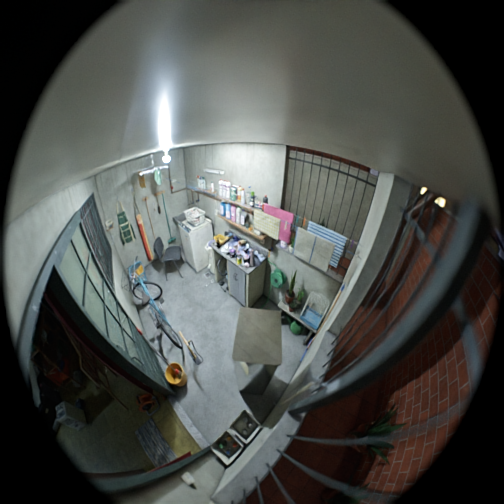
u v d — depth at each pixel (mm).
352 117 111
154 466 630
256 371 1008
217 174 2614
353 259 1495
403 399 774
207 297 2891
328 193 3810
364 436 761
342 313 1074
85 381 984
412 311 165
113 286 1481
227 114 208
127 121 110
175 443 985
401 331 179
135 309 2299
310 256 1294
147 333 2109
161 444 908
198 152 2753
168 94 85
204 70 61
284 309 2247
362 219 3357
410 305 1623
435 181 124
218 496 283
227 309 2721
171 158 2973
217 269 3059
